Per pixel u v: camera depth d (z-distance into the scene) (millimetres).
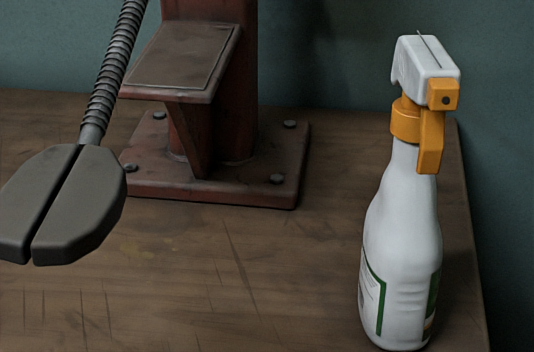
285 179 736
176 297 623
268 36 878
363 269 574
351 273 649
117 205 381
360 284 590
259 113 895
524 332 1043
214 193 727
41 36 919
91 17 897
